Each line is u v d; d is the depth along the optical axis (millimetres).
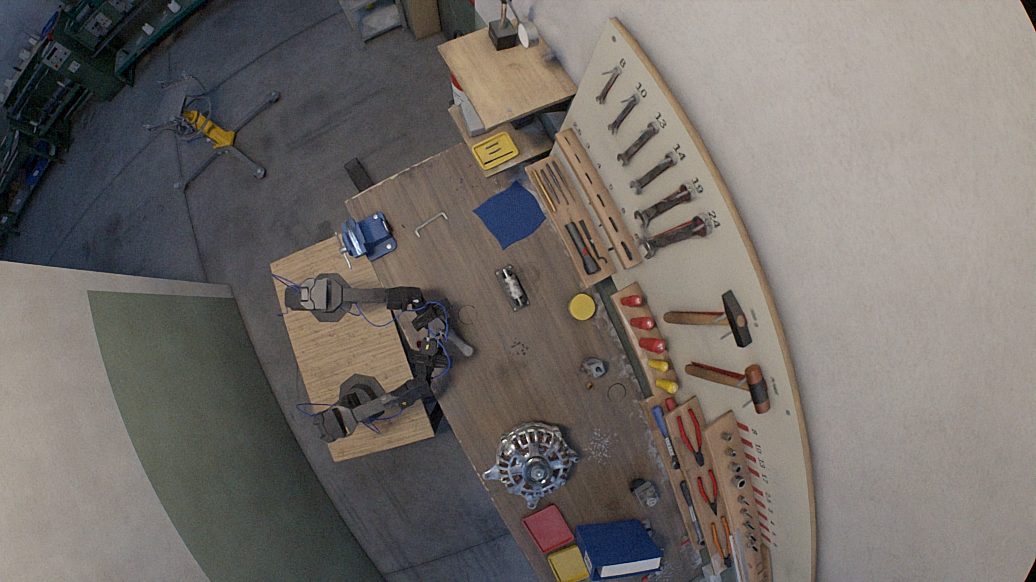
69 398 799
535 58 811
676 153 555
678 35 423
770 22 266
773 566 646
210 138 2205
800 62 262
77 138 2447
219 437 1618
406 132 2393
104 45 1760
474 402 1439
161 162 2410
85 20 1421
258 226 2379
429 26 2314
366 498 2311
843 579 373
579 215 1088
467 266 1456
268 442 2014
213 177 2397
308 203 2381
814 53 236
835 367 393
